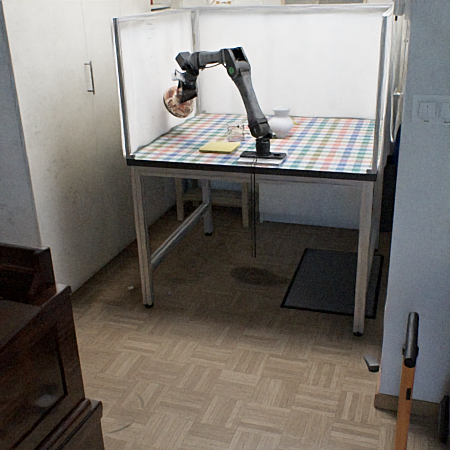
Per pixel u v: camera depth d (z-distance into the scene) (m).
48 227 2.676
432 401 2.115
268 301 2.921
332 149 2.651
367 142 2.746
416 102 1.745
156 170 2.602
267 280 3.123
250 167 2.448
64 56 2.666
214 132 3.003
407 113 1.772
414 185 1.846
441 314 1.980
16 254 1.223
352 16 3.038
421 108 1.740
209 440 2.050
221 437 2.062
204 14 3.241
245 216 3.778
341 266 3.239
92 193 3.007
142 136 2.788
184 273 3.224
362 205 2.382
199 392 2.290
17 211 2.613
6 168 2.542
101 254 3.154
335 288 3.012
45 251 1.189
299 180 2.429
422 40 1.684
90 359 2.510
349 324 2.709
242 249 3.491
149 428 2.113
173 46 3.046
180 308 2.881
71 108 2.757
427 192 1.842
